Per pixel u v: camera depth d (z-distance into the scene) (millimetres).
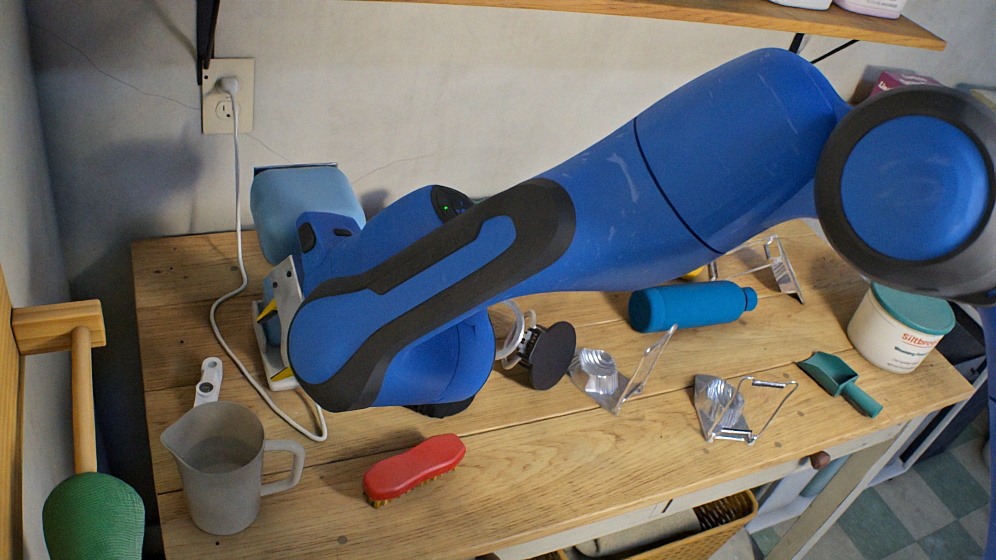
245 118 1029
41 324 510
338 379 525
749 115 419
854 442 1208
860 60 1467
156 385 876
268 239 769
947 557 2061
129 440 1359
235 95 1000
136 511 441
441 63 1103
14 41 716
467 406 947
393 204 633
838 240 358
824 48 1402
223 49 955
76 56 878
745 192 433
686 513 1592
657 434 989
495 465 896
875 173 333
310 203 789
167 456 805
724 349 1156
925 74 1585
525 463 908
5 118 647
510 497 865
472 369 609
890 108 333
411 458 827
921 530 2127
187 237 1094
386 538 790
